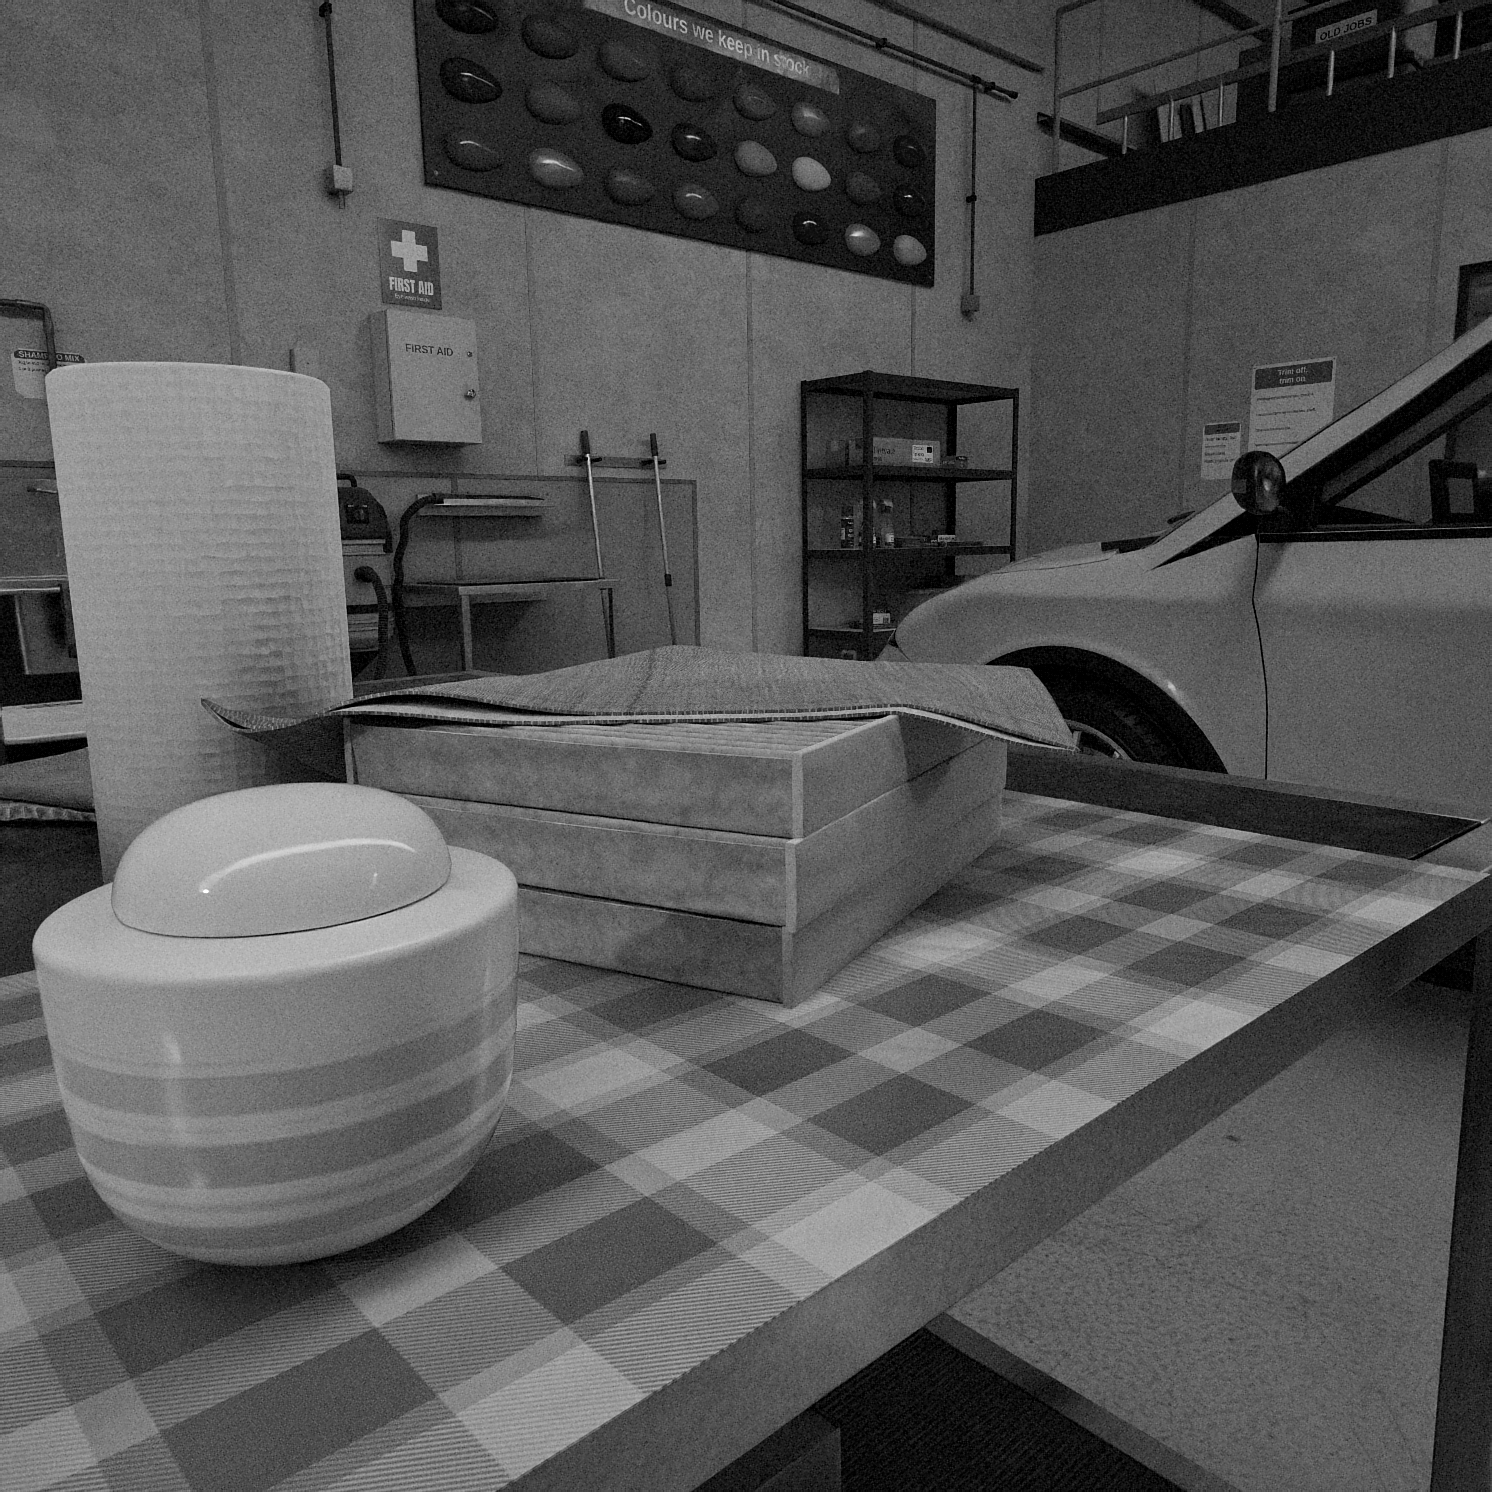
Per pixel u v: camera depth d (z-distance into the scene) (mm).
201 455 483
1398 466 5667
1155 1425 1299
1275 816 639
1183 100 7612
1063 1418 882
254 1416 209
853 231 5886
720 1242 258
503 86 4576
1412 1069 2140
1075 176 6717
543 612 4985
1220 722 2344
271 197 4069
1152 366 6523
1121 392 6679
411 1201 245
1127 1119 331
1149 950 434
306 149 4130
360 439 4374
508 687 489
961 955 432
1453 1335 667
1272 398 6058
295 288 4156
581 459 4975
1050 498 7107
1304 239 5854
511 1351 225
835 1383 255
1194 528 2391
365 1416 209
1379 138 5549
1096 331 6746
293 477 510
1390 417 2117
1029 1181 300
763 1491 655
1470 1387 664
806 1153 295
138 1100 221
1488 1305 651
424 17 4337
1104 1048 352
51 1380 220
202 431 482
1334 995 425
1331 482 2224
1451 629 2003
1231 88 8282
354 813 250
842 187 5848
